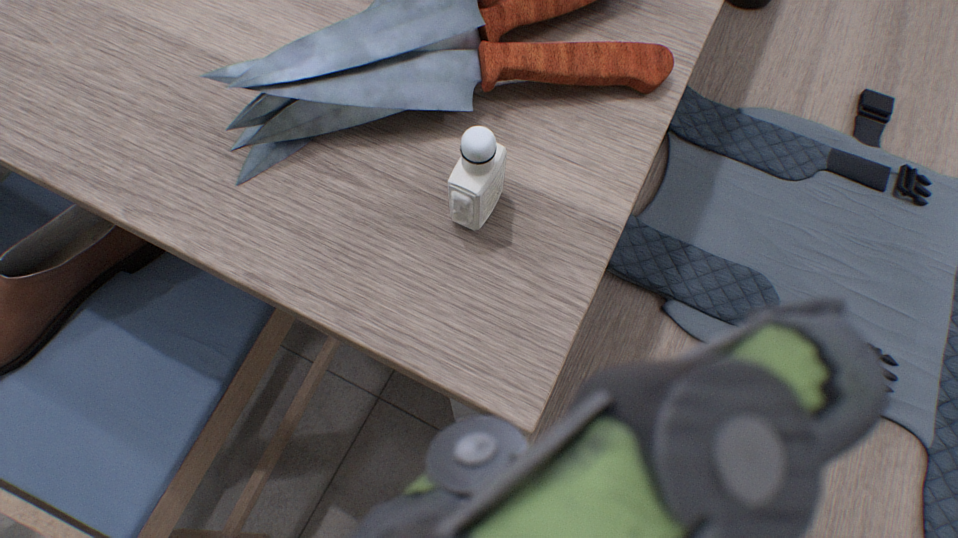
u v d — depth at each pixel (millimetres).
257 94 327
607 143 311
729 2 763
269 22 351
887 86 699
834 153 643
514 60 299
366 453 942
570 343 262
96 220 573
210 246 284
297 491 917
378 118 311
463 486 70
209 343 554
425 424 962
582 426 50
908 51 724
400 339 263
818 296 572
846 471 508
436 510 52
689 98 667
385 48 289
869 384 52
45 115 321
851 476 506
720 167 640
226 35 347
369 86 290
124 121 318
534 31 347
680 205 621
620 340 561
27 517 512
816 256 593
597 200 295
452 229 288
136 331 557
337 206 294
